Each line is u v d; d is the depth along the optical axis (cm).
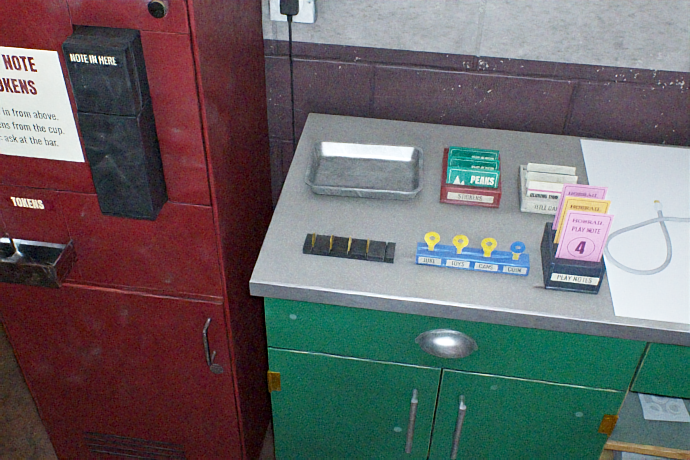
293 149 156.0
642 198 132.5
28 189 127.6
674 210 129.8
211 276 134.6
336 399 134.4
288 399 136.5
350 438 141.5
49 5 104.2
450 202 130.3
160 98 111.4
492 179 127.6
